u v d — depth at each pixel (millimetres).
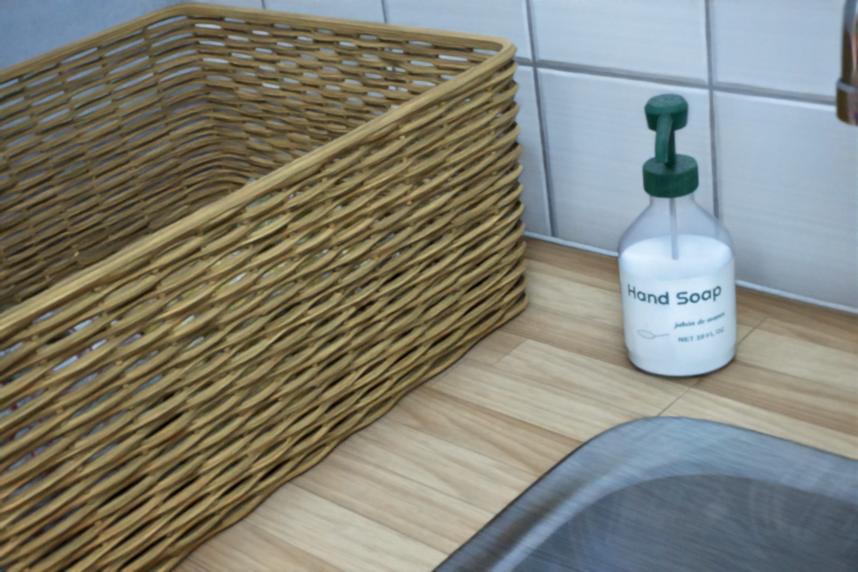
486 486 777
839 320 882
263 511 788
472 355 912
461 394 870
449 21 1019
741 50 855
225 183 1167
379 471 806
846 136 832
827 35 810
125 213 1103
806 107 842
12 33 1117
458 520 752
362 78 994
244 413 764
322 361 805
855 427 774
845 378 820
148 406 706
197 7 1093
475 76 838
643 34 902
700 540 769
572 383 862
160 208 1130
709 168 915
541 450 801
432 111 818
